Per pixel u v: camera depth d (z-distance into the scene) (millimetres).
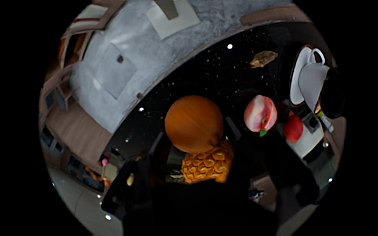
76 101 820
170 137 95
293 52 65
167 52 757
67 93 632
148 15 432
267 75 107
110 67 738
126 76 868
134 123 168
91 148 1014
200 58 98
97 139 1219
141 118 160
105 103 1077
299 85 92
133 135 196
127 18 389
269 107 114
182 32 624
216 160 141
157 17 470
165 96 133
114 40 528
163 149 91
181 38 667
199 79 117
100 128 1374
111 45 556
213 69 108
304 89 76
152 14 433
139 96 221
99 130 1335
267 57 76
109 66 726
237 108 153
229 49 88
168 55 779
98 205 646
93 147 1065
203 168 143
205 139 83
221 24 554
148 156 69
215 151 152
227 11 432
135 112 149
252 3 266
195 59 99
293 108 154
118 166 440
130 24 456
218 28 589
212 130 84
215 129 86
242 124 182
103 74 769
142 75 894
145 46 675
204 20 535
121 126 174
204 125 82
